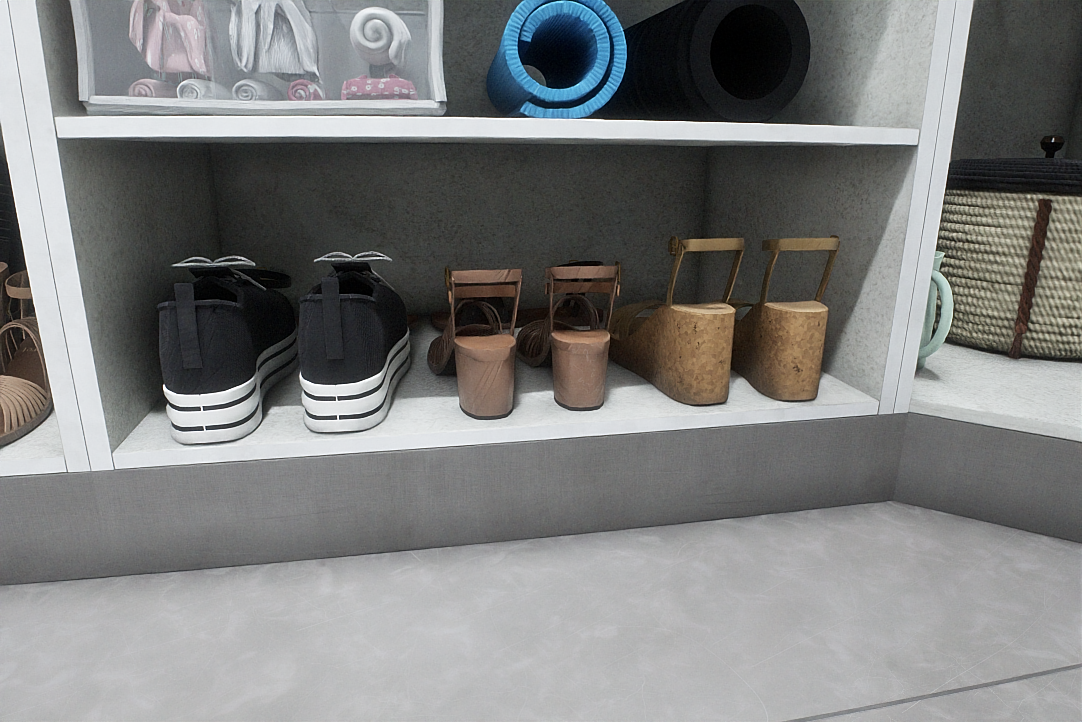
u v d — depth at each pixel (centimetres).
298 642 50.7
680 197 104.4
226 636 51.2
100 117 48.3
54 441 57.1
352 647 50.3
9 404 57.4
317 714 44.1
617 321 79.9
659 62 71.0
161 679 46.7
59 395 53.0
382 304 65.3
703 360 64.8
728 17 70.6
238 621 52.9
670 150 102.0
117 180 58.9
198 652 49.4
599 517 65.6
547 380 73.7
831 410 67.4
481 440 61.0
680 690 46.4
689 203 104.9
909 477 70.7
